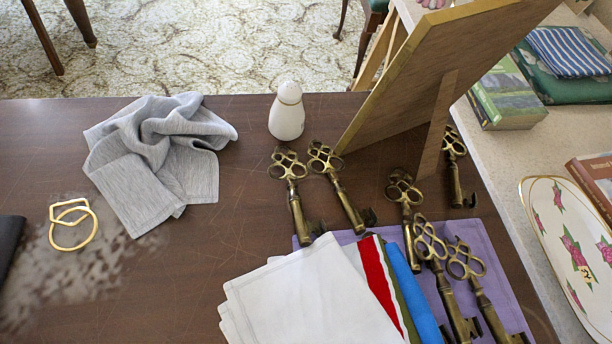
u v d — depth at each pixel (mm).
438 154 427
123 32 1878
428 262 368
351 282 341
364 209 396
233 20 2036
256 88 1770
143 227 365
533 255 606
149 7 2013
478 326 341
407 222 390
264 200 400
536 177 667
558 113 806
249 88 1765
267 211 393
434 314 353
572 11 1049
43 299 321
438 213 417
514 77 777
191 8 2051
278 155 432
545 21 1009
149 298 332
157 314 325
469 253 387
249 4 2134
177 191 383
